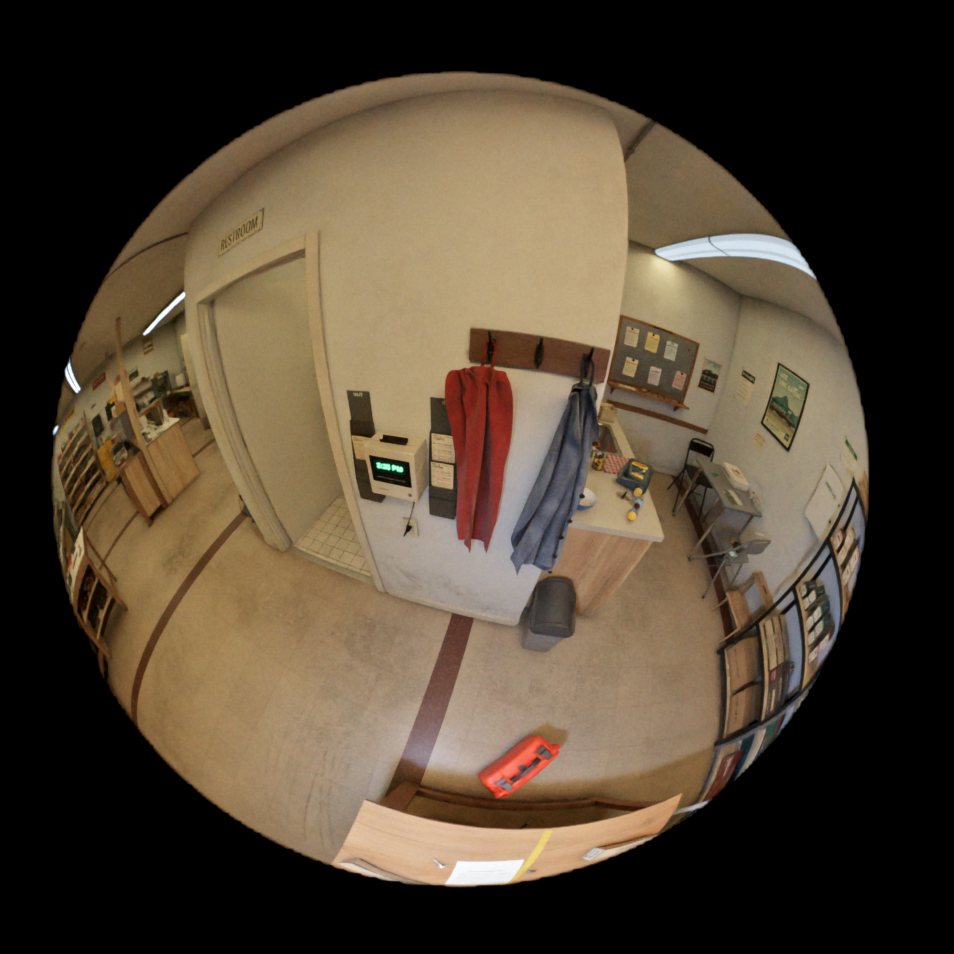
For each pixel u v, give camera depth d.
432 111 0.224
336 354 0.881
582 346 0.663
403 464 0.953
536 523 0.894
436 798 0.677
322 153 0.345
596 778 0.759
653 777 0.598
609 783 0.694
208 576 1.710
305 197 0.490
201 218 0.429
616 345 2.499
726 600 1.462
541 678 1.401
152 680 0.640
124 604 0.970
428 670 1.451
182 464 2.500
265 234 0.587
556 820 0.475
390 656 1.506
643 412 2.838
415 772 0.896
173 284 1.285
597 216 0.428
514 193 0.447
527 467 0.968
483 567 1.387
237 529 2.194
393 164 0.414
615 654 1.471
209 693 0.918
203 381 1.146
